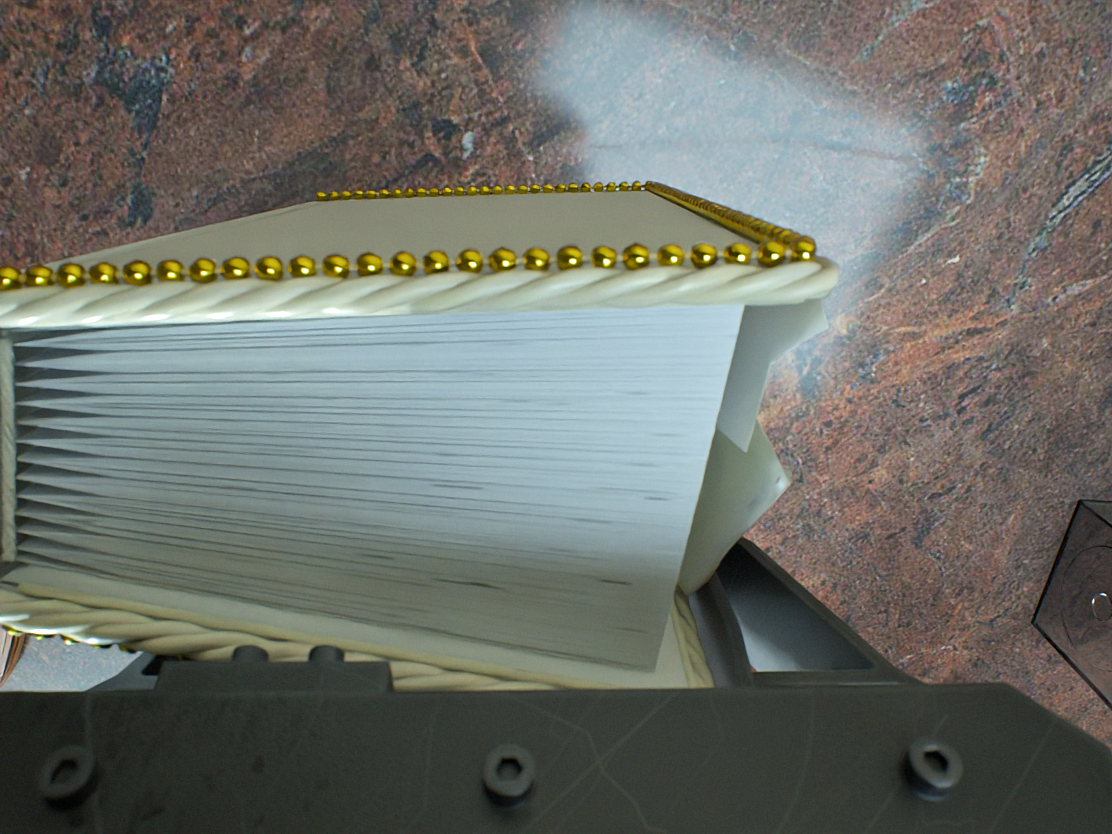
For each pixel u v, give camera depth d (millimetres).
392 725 74
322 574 100
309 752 72
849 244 348
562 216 146
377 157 325
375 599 102
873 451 388
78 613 94
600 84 319
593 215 146
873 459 389
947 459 391
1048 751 74
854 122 329
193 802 68
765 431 381
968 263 354
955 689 79
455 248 104
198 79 311
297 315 83
